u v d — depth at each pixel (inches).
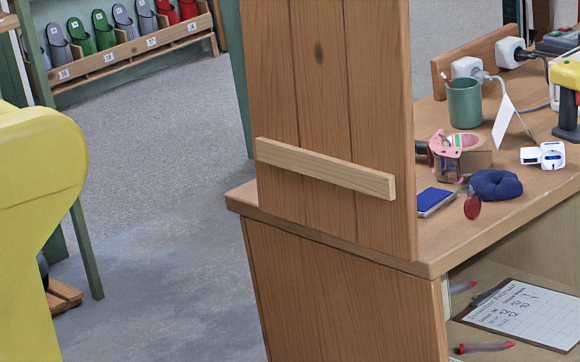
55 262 183.68
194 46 256.00
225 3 197.46
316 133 97.00
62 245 183.76
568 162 108.93
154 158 213.74
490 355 116.16
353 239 98.40
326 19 92.21
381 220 95.68
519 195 103.49
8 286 90.70
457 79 117.00
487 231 99.68
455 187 106.32
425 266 95.95
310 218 100.79
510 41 126.15
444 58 121.49
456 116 116.09
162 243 186.76
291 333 111.17
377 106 91.91
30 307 93.13
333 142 96.13
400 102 90.33
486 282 127.59
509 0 162.76
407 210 93.56
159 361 159.15
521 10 163.00
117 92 241.93
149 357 160.12
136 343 163.23
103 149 218.63
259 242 108.29
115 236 189.82
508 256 129.61
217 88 239.92
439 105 122.03
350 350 106.70
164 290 174.62
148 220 193.66
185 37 251.64
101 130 226.11
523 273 128.61
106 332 166.12
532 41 166.90
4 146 86.61
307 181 99.52
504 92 120.29
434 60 121.03
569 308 121.87
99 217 195.78
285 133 99.26
